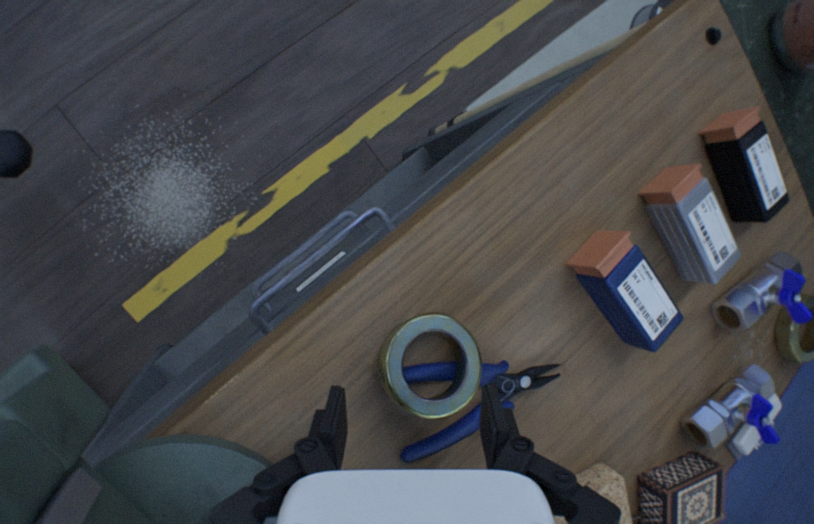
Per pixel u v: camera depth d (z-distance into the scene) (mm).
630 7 1074
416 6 1091
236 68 994
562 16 1201
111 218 952
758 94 379
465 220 312
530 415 341
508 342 330
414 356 311
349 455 305
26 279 914
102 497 203
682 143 358
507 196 319
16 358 919
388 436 311
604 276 310
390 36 1081
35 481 148
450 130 829
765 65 406
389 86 1091
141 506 250
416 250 304
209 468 263
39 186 905
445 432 314
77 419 202
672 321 327
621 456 370
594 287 325
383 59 1081
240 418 283
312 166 1058
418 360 312
